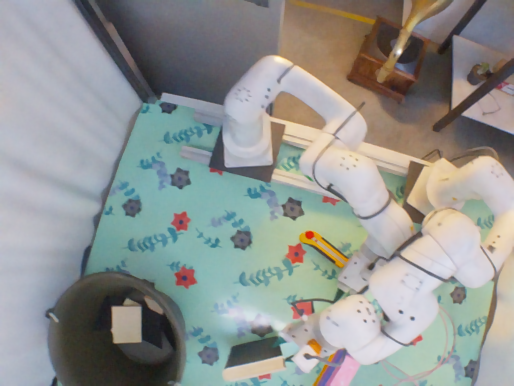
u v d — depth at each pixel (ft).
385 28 5.481
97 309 2.477
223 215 2.930
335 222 2.904
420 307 1.483
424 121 5.973
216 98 5.469
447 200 2.444
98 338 2.495
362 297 1.697
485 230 2.864
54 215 2.295
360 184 1.750
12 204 1.815
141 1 3.394
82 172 2.526
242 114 2.055
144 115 3.134
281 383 2.634
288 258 2.849
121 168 3.029
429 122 5.969
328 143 1.969
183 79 5.121
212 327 2.739
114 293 2.544
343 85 6.130
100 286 2.181
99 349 2.444
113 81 2.573
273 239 2.883
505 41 5.472
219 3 3.136
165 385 1.996
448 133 5.922
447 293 2.757
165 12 3.508
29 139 1.806
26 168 1.880
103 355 2.443
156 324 2.588
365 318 1.598
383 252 2.233
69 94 2.067
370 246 2.292
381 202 1.883
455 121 5.973
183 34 3.873
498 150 5.848
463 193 2.204
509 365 2.206
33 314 2.224
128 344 2.691
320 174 1.945
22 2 1.407
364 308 1.630
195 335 2.726
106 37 2.117
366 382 2.618
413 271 1.513
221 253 2.864
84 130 2.389
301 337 1.985
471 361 2.618
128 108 3.009
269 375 2.650
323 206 2.934
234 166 2.877
